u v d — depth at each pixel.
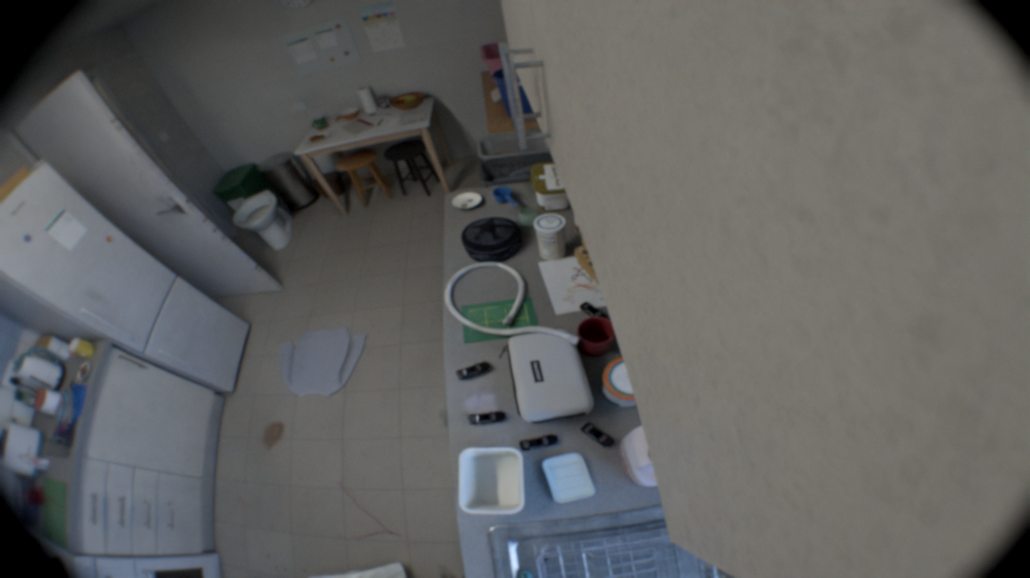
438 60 2.154
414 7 1.746
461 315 0.982
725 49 0.078
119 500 0.841
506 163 2.876
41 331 0.966
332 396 1.805
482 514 0.676
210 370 1.674
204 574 0.994
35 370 0.814
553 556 0.593
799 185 0.073
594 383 0.849
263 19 1.563
